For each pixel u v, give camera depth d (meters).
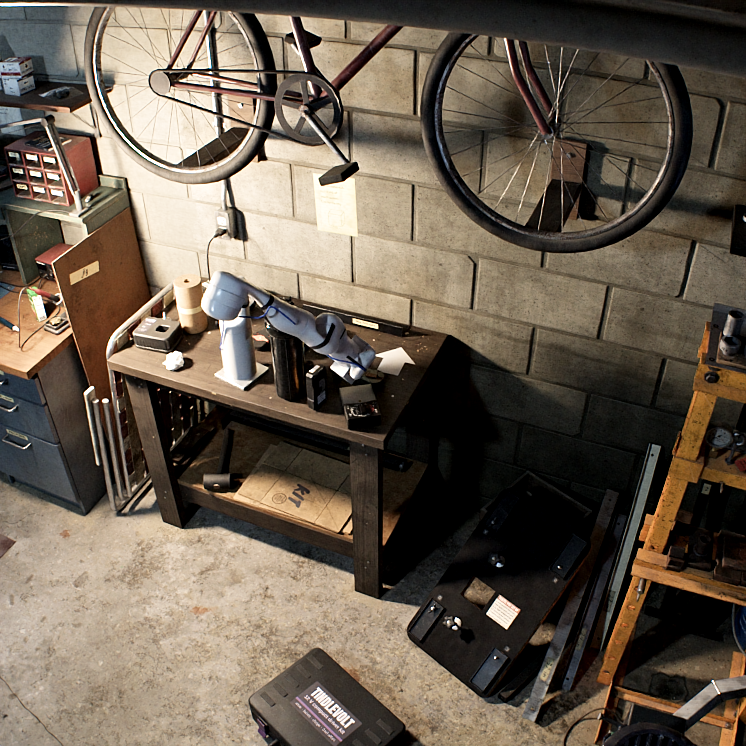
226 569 2.843
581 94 1.985
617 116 1.981
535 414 2.669
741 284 2.106
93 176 2.751
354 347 2.166
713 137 1.908
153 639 2.602
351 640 2.611
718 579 1.941
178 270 2.936
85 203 2.691
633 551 2.860
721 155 1.926
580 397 2.554
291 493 2.799
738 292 2.124
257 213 2.641
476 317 2.534
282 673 2.387
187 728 2.346
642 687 2.444
